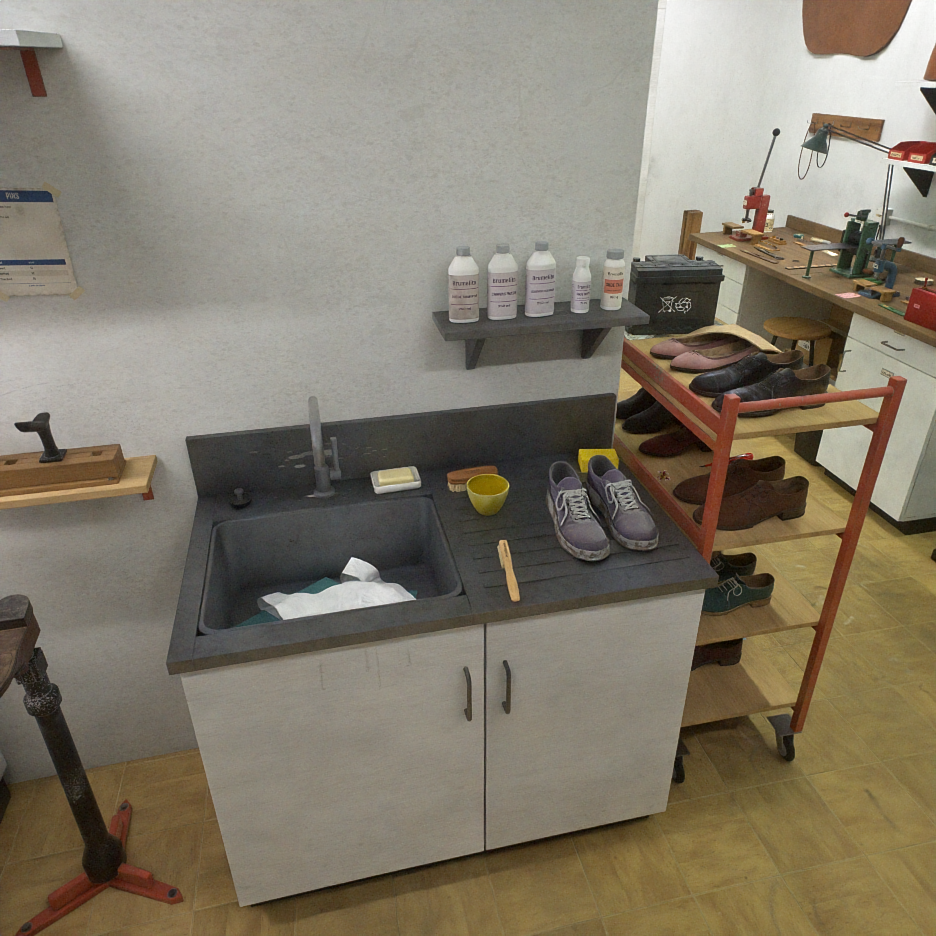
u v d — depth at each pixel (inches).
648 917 70.33
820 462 139.54
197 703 55.24
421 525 72.44
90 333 62.94
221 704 55.80
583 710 65.29
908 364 116.63
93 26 53.28
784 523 72.13
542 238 67.64
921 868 74.60
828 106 161.61
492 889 72.67
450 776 65.51
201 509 69.45
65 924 70.60
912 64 139.63
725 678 86.01
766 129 182.93
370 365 69.77
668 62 173.76
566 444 77.89
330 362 68.77
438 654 58.33
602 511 67.84
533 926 69.64
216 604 61.72
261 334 66.12
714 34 173.17
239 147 58.77
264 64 56.53
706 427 64.57
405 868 70.24
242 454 70.27
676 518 72.21
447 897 72.03
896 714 91.39
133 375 65.38
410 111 60.24
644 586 58.81
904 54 141.16
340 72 57.87
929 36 135.58
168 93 56.08
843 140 158.30
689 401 67.00
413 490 72.11
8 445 65.93
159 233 60.44
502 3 58.13
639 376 76.59
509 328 64.33
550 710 64.34
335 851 66.79
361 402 71.37
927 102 137.23
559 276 69.74
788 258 150.72
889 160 137.31
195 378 66.70
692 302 84.17
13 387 63.68
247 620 67.05
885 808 80.27
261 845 64.20
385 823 66.53
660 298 83.80
